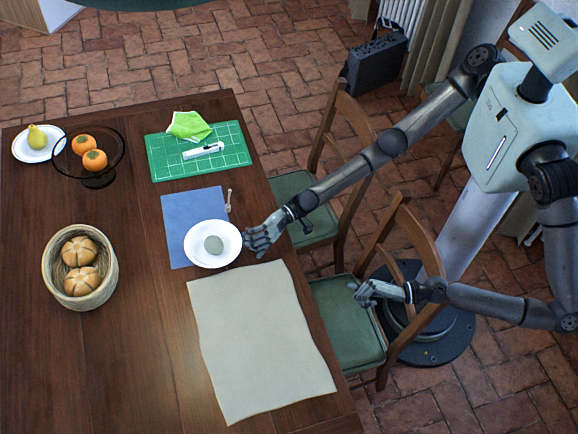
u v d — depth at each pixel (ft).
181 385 4.378
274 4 12.441
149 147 5.995
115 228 5.304
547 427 6.756
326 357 4.598
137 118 6.285
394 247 8.366
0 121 9.614
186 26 11.708
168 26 11.676
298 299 4.929
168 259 5.117
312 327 4.764
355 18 11.912
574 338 7.554
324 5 12.532
